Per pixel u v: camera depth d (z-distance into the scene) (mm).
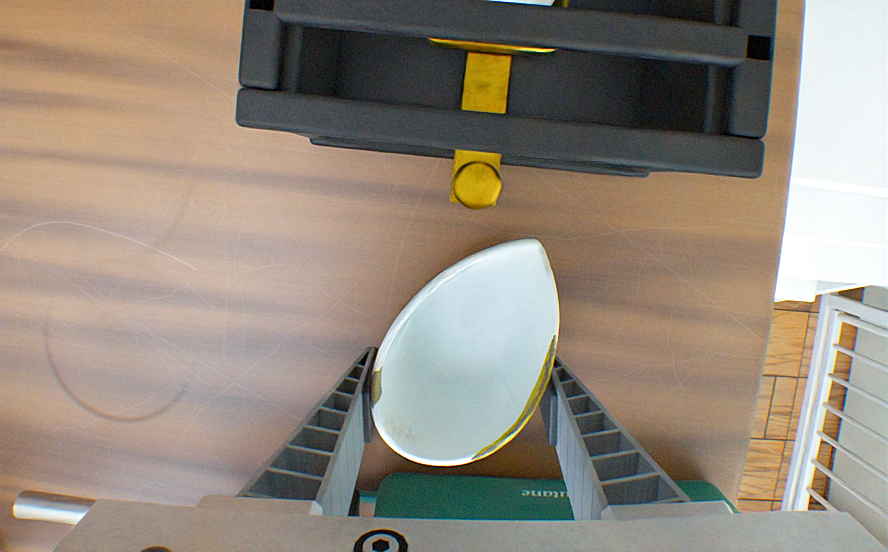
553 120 145
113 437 222
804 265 706
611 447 145
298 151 214
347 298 216
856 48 340
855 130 342
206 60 213
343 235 215
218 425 220
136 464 222
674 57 144
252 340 218
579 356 214
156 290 218
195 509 97
